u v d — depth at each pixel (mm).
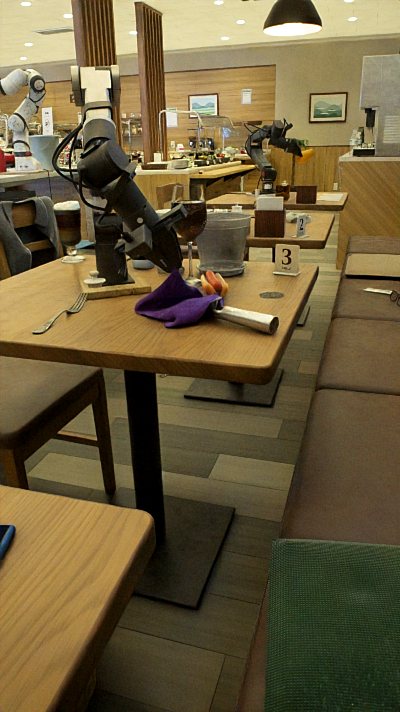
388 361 1461
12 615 360
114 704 1011
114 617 377
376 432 1109
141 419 1247
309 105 8605
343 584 688
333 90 8432
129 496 1602
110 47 5263
